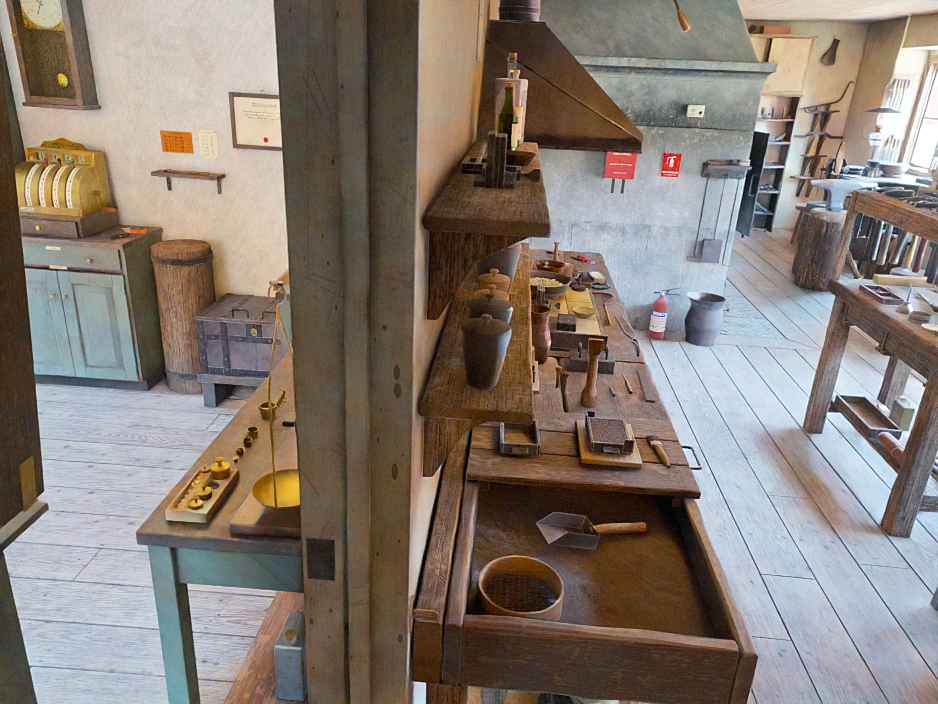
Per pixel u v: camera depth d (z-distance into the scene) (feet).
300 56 2.785
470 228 3.384
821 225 20.959
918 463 9.505
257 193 12.706
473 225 3.377
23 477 4.713
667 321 17.461
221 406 12.628
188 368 12.815
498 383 4.049
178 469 10.684
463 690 4.366
